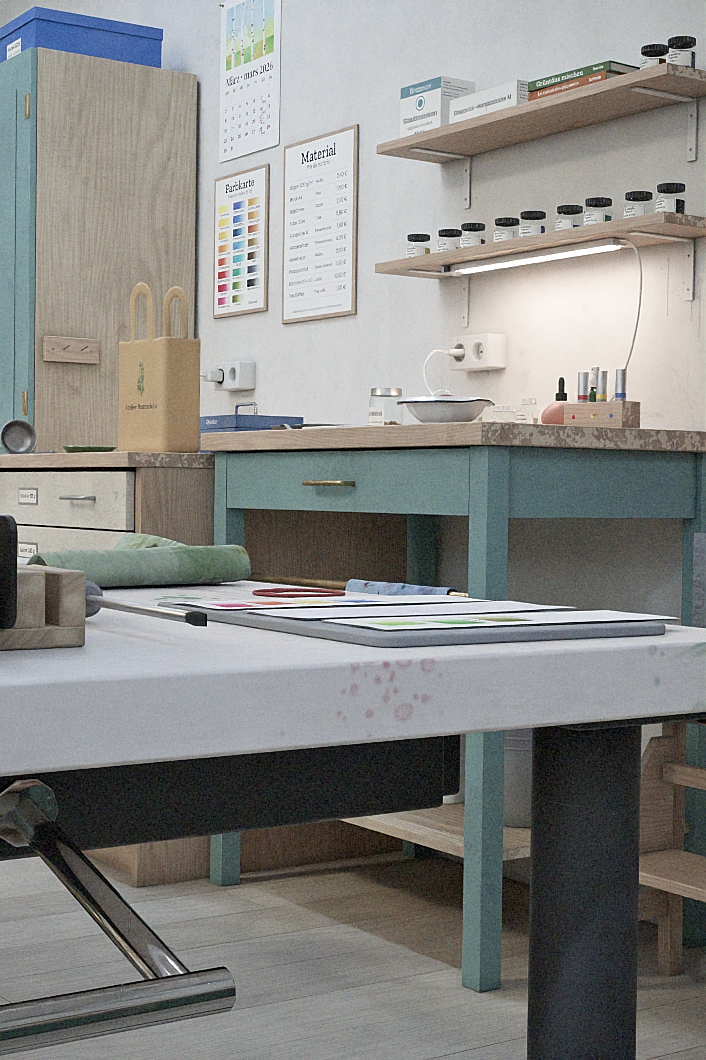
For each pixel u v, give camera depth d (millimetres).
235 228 4289
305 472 3021
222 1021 2452
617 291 3132
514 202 3379
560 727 593
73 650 508
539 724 531
